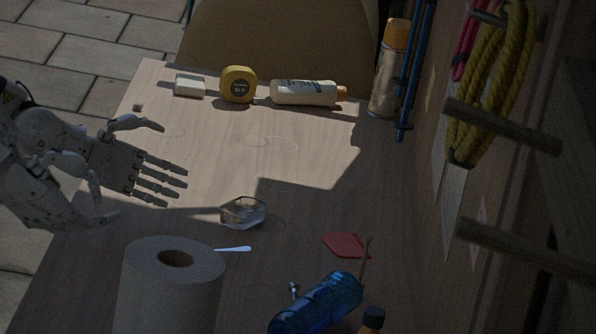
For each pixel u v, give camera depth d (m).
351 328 2.203
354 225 2.543
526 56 1.577
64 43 5.702
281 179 2.669
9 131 1.667
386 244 2.496
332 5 3.536
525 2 1.667
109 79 5.433
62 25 5.890
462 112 1.263
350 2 3.535
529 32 1.593
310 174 2.715
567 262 1.038
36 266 4.023
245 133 2.842
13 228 4.205
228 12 3.545
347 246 2.451
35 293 2.129
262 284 2.280
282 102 3.007
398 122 2.737
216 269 1.791
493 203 1.785
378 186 2.721
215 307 1.799
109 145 2.350
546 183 1.308
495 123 1.265
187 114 2.878
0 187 1.700
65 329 2.052
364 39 3.553
